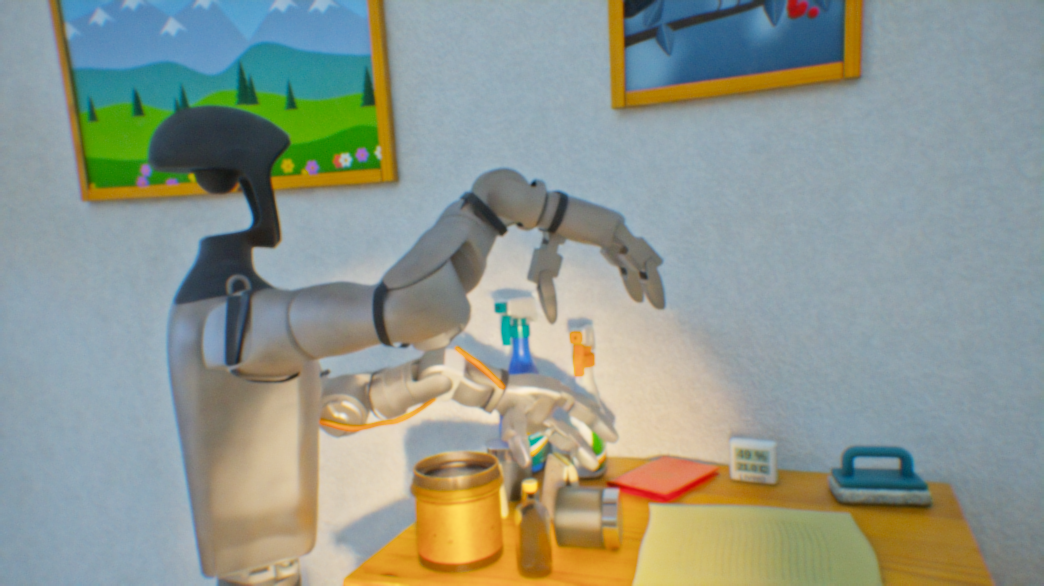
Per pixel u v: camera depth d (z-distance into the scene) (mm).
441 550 888
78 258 1661
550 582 854
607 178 1235
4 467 1811
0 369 1778
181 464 1633
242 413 792
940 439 1113
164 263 1584
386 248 1397
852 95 1098
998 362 1077
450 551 885
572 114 1243
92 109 1576
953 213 1073
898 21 1070
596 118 1229
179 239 1562
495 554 908
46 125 1642
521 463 992
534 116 1266
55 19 1567
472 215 750
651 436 1261
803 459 1180
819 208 1129
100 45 1547
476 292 1343
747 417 1202
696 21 1145
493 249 1321
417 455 1427
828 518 977
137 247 1603
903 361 1116
